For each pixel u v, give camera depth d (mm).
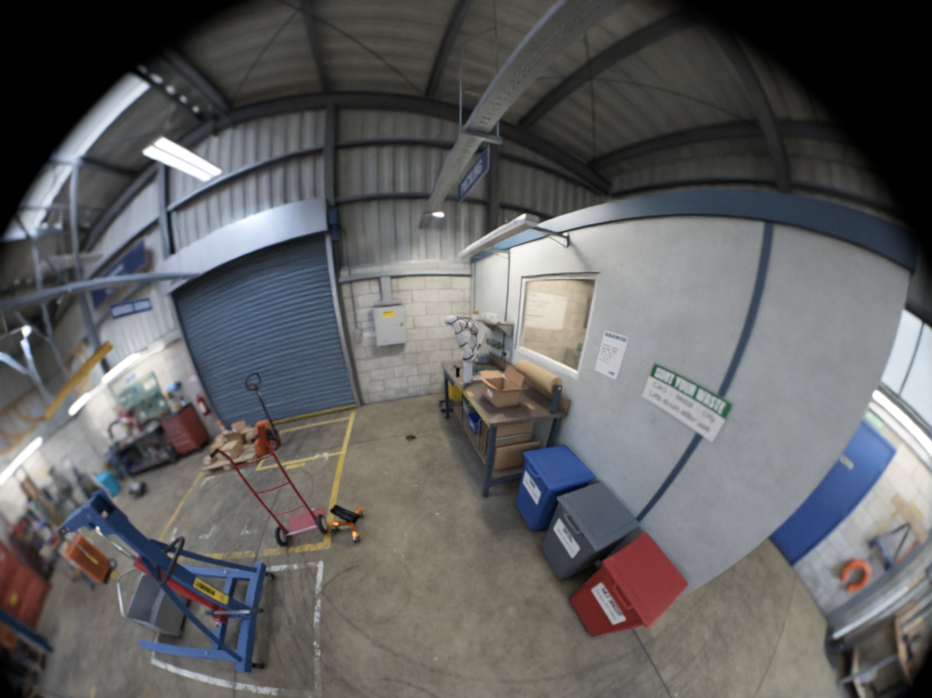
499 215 2558
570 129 1118
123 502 1423
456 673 1011
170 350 1791
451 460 2651
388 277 2680
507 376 1918
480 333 3246
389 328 3113
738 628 747
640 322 929
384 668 1005
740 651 591
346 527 1865
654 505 1075
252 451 2554
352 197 1777
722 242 320
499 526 1920
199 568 1081
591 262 1073
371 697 843
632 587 839
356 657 1035
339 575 1496
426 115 1065
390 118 1007
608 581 956
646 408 1052
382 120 1012
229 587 1061
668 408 904
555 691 872
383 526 1899
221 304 1908
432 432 3144
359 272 2549
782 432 348
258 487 2184
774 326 279
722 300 457
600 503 1294
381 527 1890
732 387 545
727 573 1181
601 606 1018
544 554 1683
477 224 2599
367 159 1472
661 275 689
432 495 2211
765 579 931
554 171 1966
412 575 1551
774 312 257
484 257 2421
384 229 2350
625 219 690
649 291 797
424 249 2711
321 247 2094
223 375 2535
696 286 545
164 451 2307
